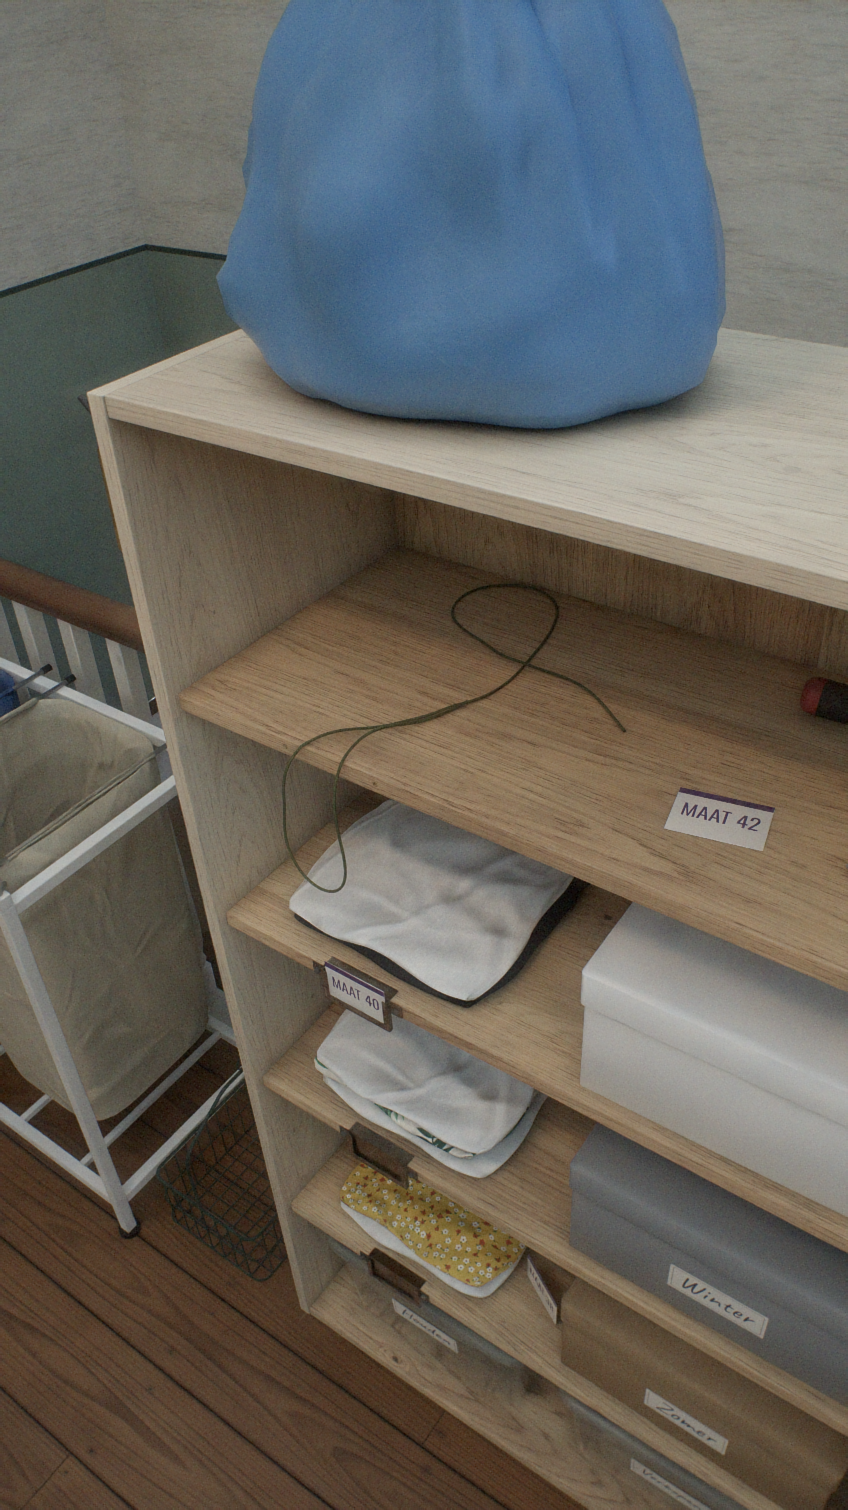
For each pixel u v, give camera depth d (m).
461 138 0.656
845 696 0.934
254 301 0.807
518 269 0.677
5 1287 1.855
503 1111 1.256
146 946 1.776
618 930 0.957
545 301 0.683
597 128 0.657
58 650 2.883
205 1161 2.032
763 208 1.837
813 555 0.608
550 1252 1.183
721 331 0.912
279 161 0.751
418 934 1.119
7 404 2.528
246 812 1.180
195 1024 1.971
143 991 1.810
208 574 1.019
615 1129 0.992
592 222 0.669
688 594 1.061
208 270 2.618
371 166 0.681
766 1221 1.038
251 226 0.782
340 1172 1.581
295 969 1.360
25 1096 2.160
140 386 0.871
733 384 0.816
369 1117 1.312
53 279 2.518
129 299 2.706
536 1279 1.414
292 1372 1.729
